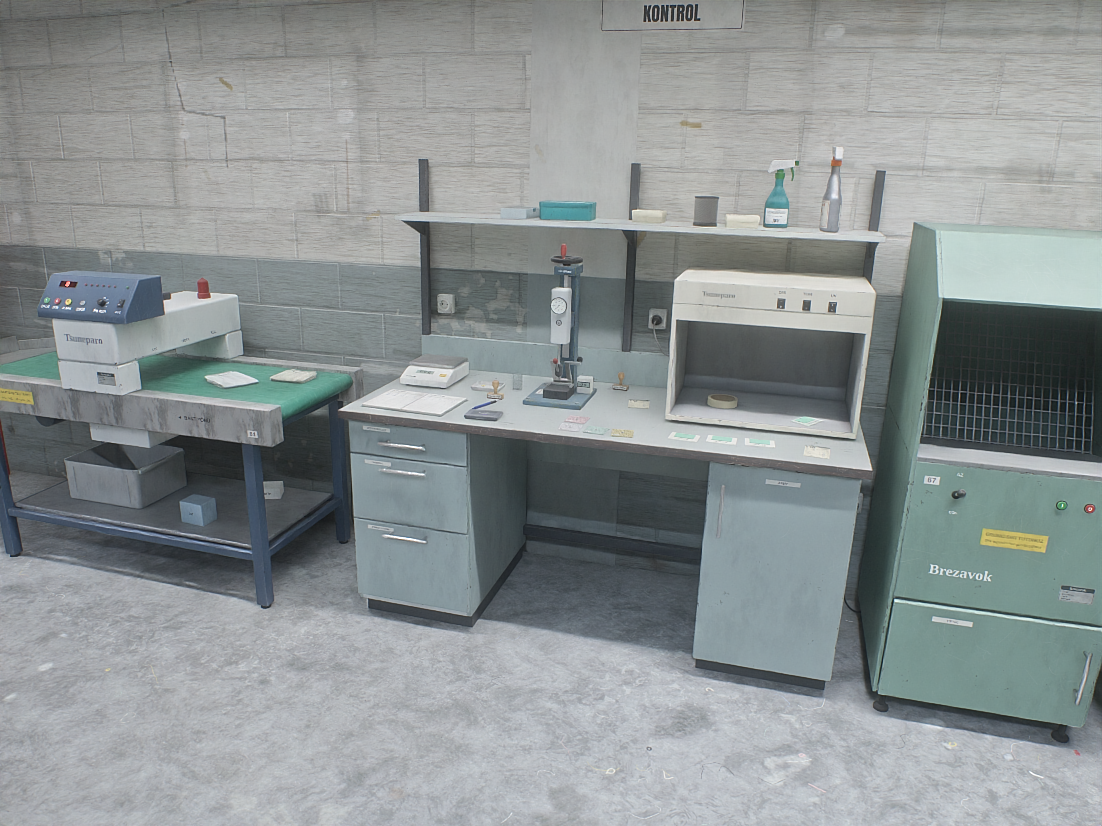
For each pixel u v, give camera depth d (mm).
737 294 2498
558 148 2996
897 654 2407
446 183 3157
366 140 3200
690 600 3153
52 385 2988
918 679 2411
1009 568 2262
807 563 2448
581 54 2879
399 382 3095
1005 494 2209
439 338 3302
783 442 2512
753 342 2904
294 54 3182
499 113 3024
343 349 3495
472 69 3006
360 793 2141
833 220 2602
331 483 3711
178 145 3444
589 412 2773
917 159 2675
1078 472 2150
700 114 2828
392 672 2662
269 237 3444
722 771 2251
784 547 2454
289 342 3562
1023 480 2186
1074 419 2496
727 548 2507
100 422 2969
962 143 2624
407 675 2649
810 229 2729
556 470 3368
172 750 2274
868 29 2608
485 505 2900
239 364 3397
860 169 2733
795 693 2598
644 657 2778
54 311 2851
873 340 2876
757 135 2795
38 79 3551
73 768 2189
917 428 2229
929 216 2713
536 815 2083
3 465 3244
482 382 3079
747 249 2911
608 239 3039
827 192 2609
